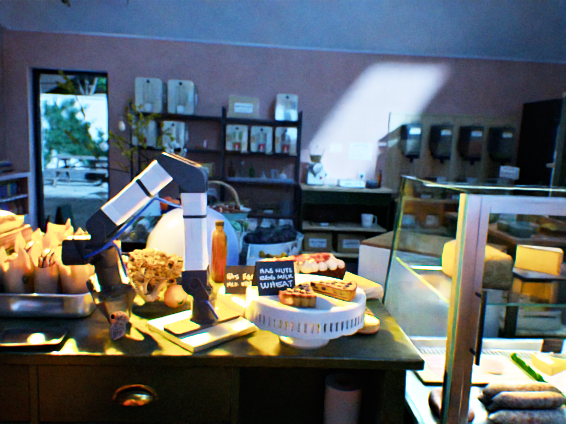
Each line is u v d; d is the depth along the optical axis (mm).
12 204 4919
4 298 1264
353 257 5725
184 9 5351
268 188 6032
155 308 1389
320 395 1526
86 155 13968
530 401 1328
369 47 5813
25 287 1308
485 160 6119
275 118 5680
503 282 1297
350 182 5699
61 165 14112
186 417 1151
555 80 6042
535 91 6048
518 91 6035
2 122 5649
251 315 1137
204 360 1108
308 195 5546
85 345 1134
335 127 5968
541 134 5643
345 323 1088
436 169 6100
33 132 5888
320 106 5919
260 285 1154
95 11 5385
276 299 1131
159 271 1407
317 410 1533
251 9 5342
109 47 5680
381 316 1407
